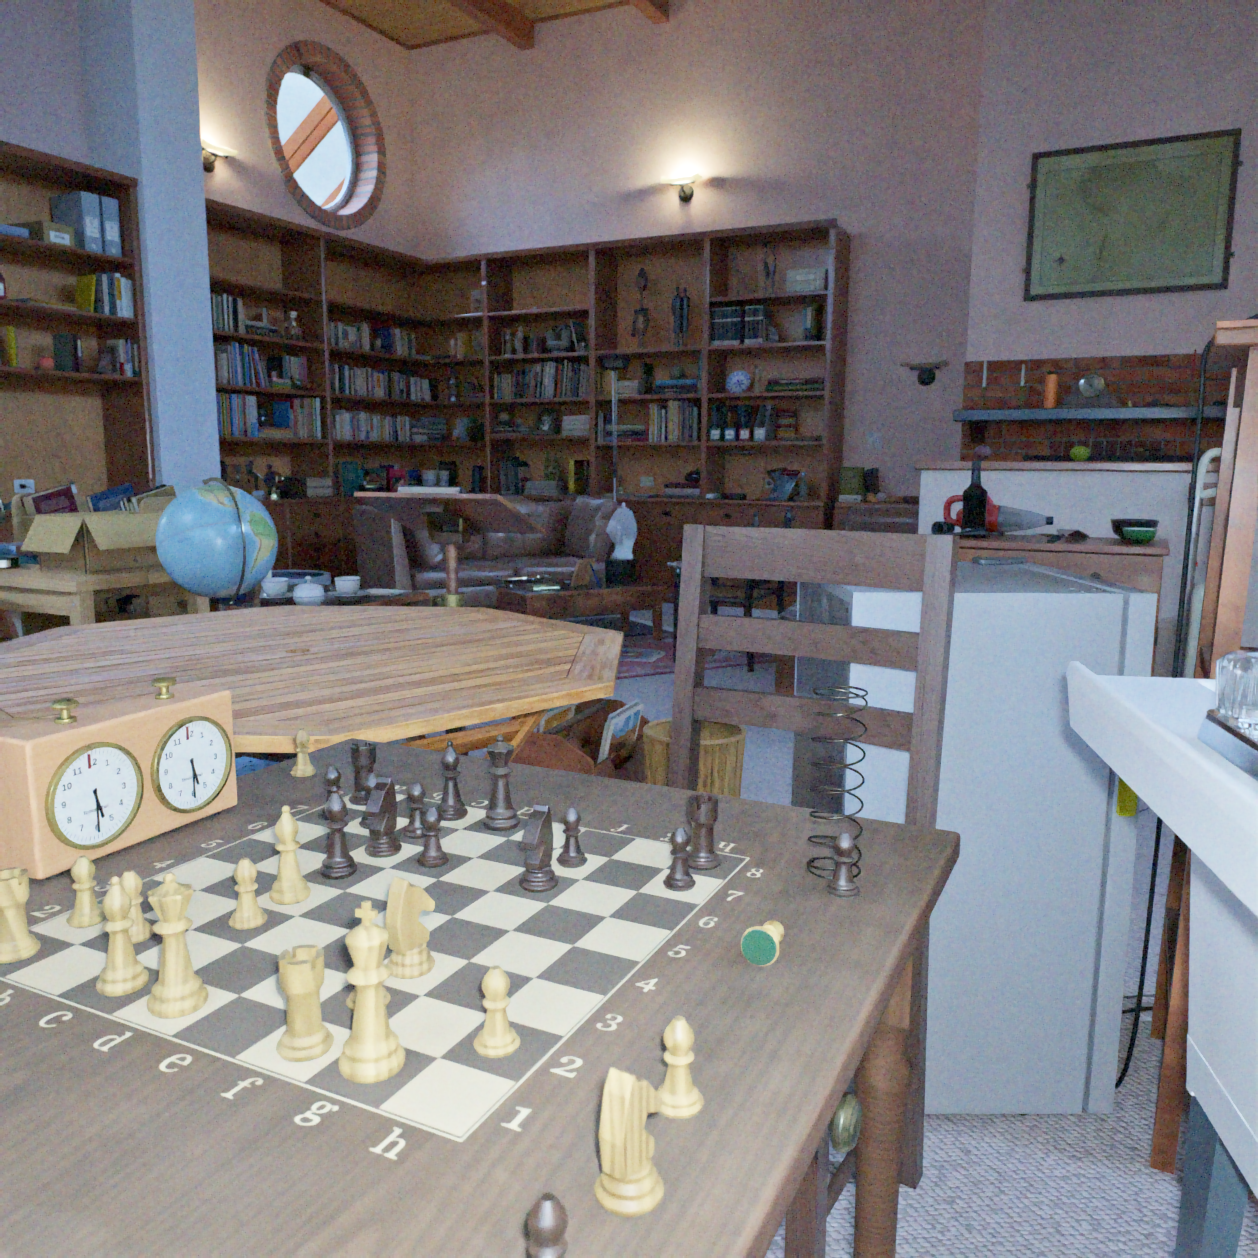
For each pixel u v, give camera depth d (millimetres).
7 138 5679
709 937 717
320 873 815
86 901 730
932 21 6788
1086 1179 1533
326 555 7497
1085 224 6026
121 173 6006
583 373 7854
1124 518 3719
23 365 5845
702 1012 620
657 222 7816
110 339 6184
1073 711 926
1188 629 3356
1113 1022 1638
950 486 3969
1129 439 6089
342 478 7688
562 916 749
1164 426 5995
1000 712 1556
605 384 7792
